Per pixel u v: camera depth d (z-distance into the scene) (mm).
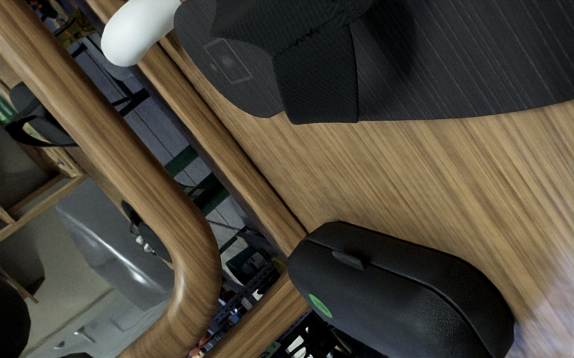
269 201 539
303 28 207
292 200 528
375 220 426
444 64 233
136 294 495
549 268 307
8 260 466
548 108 233
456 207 333
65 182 472
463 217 335
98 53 1194
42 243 472
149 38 415
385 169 363
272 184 538
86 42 1204
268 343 555
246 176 531
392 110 278
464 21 211
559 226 277
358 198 421
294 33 208
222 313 4012
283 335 4166
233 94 395
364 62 269
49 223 472
